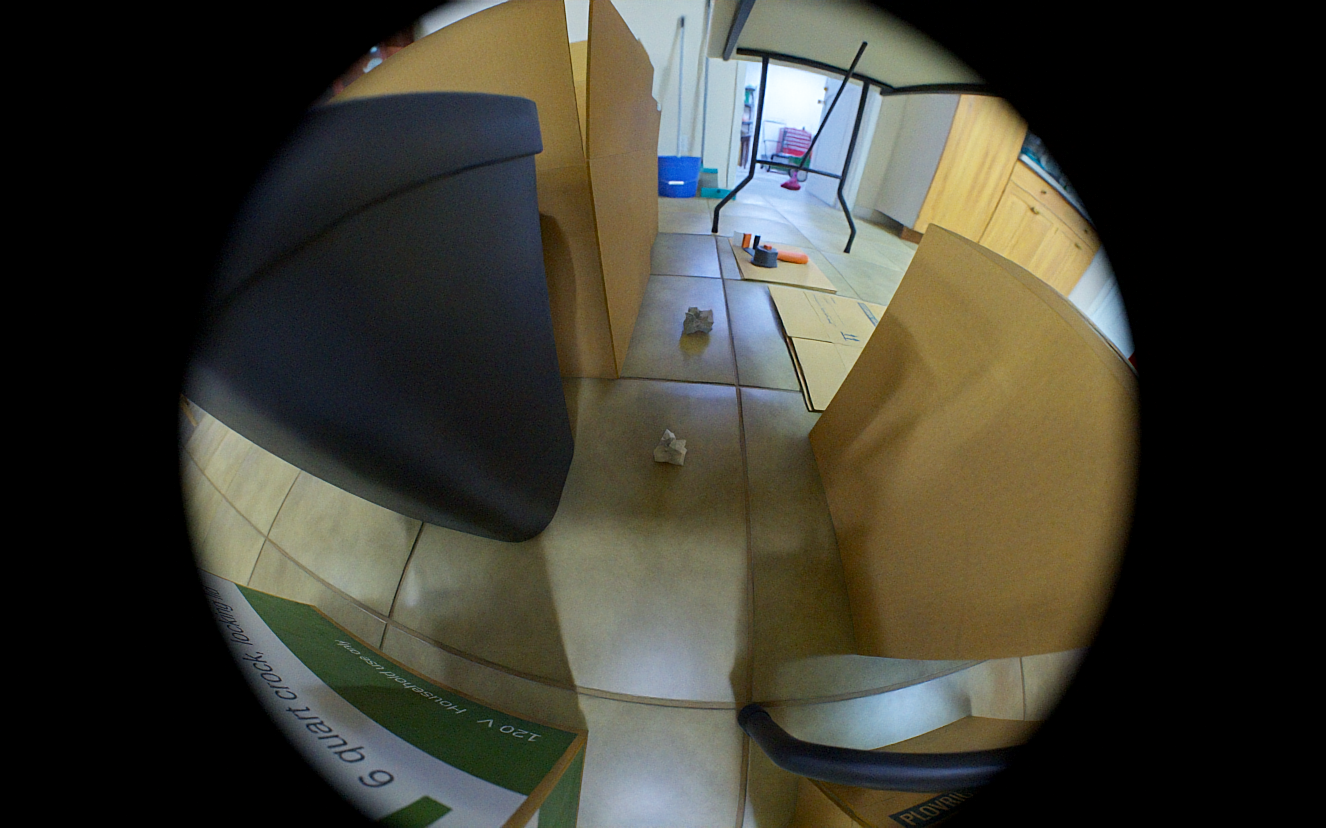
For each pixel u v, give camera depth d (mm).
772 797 156
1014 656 79
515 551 315
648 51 992
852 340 551
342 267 57
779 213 1375
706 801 160
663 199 1502
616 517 344
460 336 128
